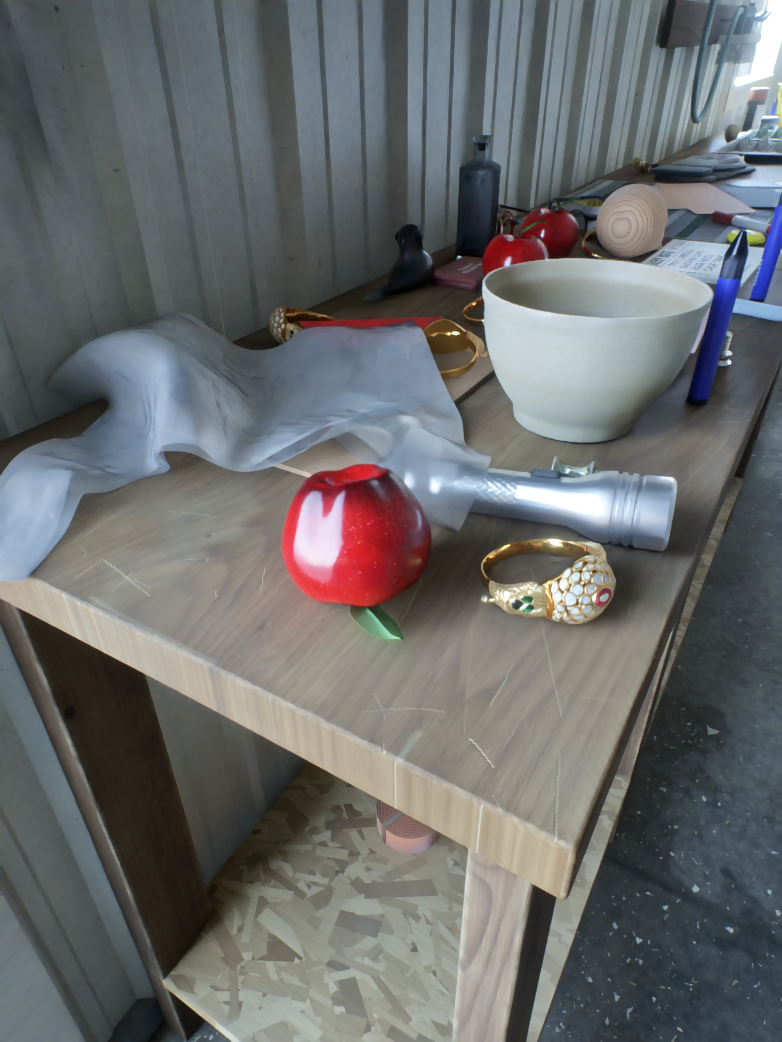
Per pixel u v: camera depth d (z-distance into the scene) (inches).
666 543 15.72
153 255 24.48
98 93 21.55
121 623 14.61
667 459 20.21
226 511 18.06
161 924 33.34
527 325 18.54
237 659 13.66
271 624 14.48
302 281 32.16
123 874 29.78
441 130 39.76
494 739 12.04
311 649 13.87
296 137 28.97
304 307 32.83
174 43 23.67
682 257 38.46
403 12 32.96
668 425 22.02
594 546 15.14
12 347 21.84
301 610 14.84
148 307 25.15
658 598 15.11
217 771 38.75
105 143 22.28
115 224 23.59
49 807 28.82
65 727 24.56
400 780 11.91
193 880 34.64
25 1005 29.75
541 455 20.47
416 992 34.39
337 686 13.06
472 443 21.12
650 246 36.63
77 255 22.88
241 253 29.07
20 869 28.30
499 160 47.10
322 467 19.56
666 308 21.71
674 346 18.53
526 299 22.90
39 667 22.89
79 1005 34.15
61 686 23.83
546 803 11.03
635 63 64.91
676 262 37.62
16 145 20.36
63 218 22.01
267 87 27.83
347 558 13.13
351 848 40.38
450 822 11.73
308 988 34.57
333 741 12.45
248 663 13.56
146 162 24.12
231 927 36.92
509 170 48.54
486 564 15.77
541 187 54.32
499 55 42.78
